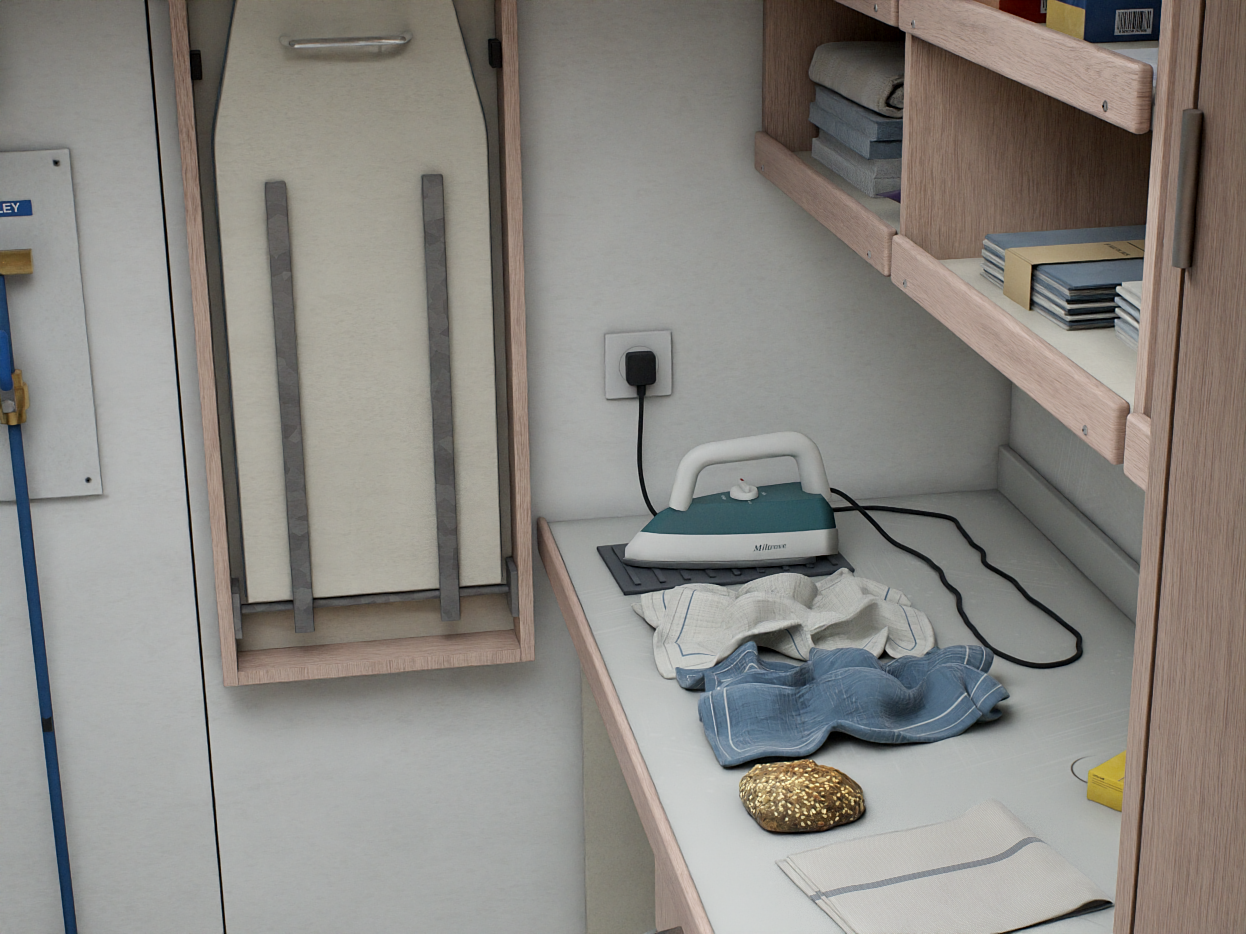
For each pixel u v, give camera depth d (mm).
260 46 2382
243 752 2714
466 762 2773
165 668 2659
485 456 2586
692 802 1977
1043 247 1900
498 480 2601
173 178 2464
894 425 2722
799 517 2500
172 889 2759
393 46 2407
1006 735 2099
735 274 2620
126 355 2522
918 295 1948
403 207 2469
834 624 2276
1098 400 1540
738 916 1787
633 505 2696
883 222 2067
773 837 1913
